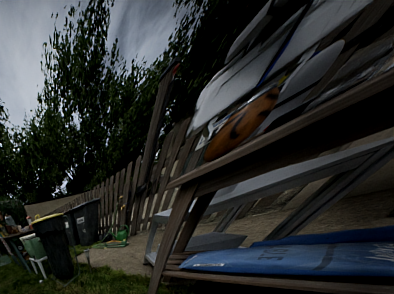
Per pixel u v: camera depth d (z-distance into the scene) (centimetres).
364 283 48.0
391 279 47.0
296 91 66.5
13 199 552.3
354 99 35.2
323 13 42.8
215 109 47.8
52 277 176.3
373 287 45.7
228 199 72.6
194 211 71.7
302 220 75.7
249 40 45.0
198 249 92.7
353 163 66.3
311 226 117.1
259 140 39.8
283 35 44.1
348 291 46.0
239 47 45.0
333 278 49.4
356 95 35.1
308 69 64.7
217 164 43.6
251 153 42.4
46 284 159.8
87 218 236.9
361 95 34.9
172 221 55.8
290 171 74.2
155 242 179.0
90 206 231.2
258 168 42.6
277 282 51.0
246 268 54.5
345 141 37.9
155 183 190.8
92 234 263.4
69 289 129.4
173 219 55.4
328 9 42.7
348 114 37.1
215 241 89.6
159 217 97.8
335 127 37.8
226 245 89.2
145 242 191.1
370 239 56.1
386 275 44.9
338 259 47.4
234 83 46.4
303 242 60.2
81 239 281.2
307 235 60.3
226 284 70.7
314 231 111.4
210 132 49.5
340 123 37.6
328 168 66.9
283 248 54.3
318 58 64.1
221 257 58.6
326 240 58.6
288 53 44.2
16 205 565.6
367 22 121.8
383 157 65.7
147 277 101.5
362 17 122.1
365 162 66.1
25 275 215.2
